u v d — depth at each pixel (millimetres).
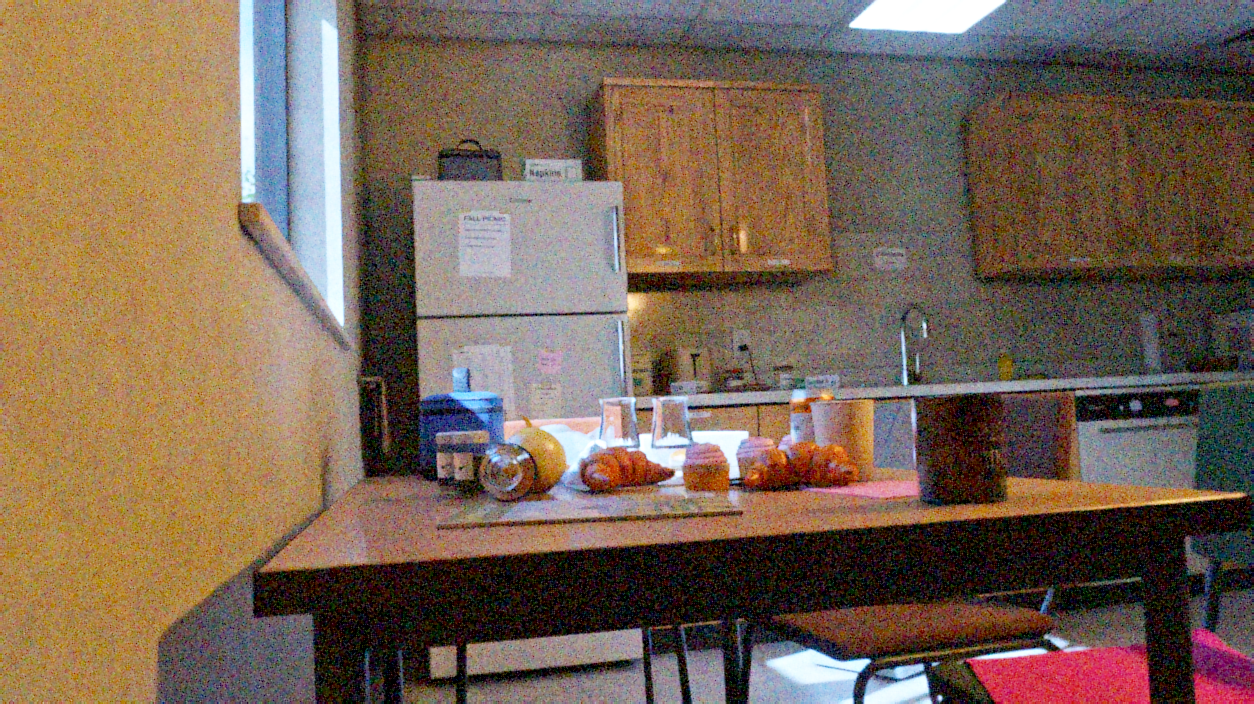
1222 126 4354
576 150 4038
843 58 4332
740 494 1085
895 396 3613
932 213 4364
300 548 754
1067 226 4129
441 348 3137
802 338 4174
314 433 1652
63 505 456
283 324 1292
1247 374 3910
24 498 410
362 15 3691
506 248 3206
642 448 1660
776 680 2992
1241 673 1200
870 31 4077
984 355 4354
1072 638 3307
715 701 2802
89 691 480
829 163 4276
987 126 4250
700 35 4054
